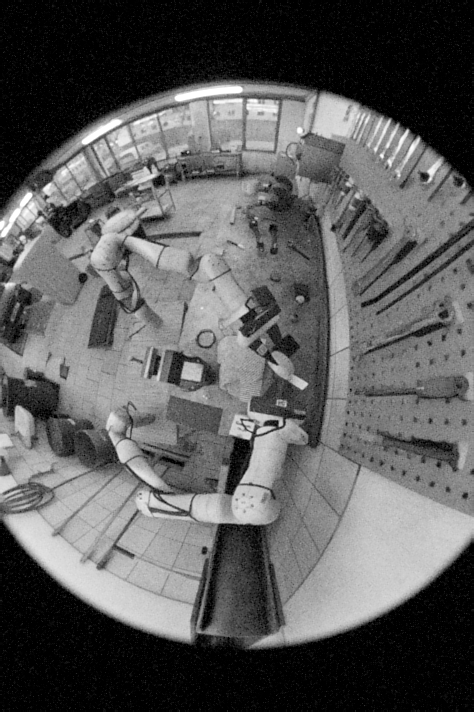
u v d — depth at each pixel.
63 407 1.514
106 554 0.293
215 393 0.739
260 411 0.357
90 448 1.259
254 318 0.424
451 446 0.111
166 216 2.164
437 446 0.140
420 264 0.169
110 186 1.947
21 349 1.607
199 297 0.826
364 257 0.424
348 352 0.567
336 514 0.352
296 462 0.841
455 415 0.121
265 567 0.155
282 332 0.794
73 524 0.360
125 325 1.733
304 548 0.394
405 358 0.270
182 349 0.774
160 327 0.965
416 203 0.130
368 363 0.413
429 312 0.197
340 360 0.622
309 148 0.357
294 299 0.830
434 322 0.170
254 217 0.920
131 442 0.479
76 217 2.680
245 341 0.474
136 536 0.577
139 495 0.305
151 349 0.593
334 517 0.353
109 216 1.770
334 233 0.649
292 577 0.318
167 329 0.962
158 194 1.643
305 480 0.661
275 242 0.880
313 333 0.796
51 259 1.049
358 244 0.449
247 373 0.716
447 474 0.096
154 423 0.859
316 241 0.900
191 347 0.776
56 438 0.912
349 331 0.541
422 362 0.218
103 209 2.527
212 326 0.796
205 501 0.260
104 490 0.888
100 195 2.109
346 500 0.345
